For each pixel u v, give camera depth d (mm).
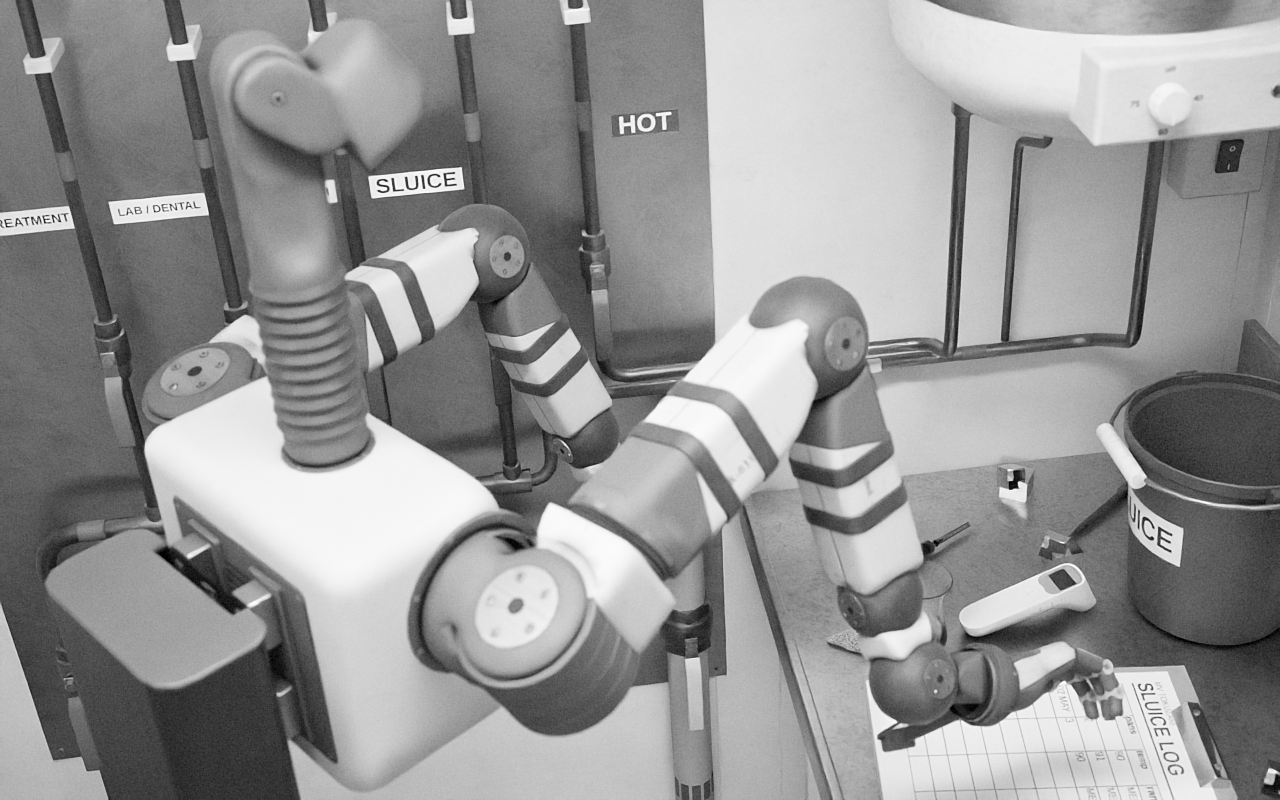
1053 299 1806
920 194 1717
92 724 1172
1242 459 1674
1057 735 1506
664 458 1087
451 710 1152
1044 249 1771
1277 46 1226
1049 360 1847
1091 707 1374
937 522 1806
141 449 1687
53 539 1727
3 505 1763
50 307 1651
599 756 2071
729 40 1602
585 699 1049
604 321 1639
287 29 1536
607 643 1046
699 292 1739
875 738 1515
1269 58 1227
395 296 1403
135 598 1103
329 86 1007
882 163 1693
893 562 1224
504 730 2028
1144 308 1668
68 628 1114
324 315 1082
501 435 1741
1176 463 1687
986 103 1331
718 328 1769
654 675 2008
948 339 1654
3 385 1689
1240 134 1679
